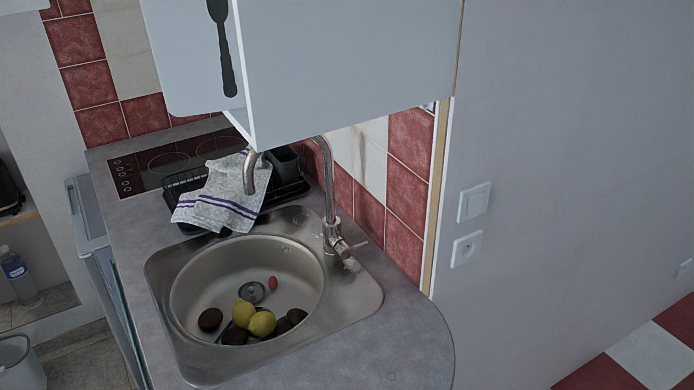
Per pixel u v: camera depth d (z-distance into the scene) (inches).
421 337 44.66
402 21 30.82
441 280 47.33
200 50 30.21
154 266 52.69
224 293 57.17
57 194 74.36
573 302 66.72
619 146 52.08
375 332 45.22
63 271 88.68
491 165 42.39
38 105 67.12
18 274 80.24
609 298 73.14
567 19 38.15
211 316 53.38
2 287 84.33
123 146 73.87
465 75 35.61
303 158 66.08
